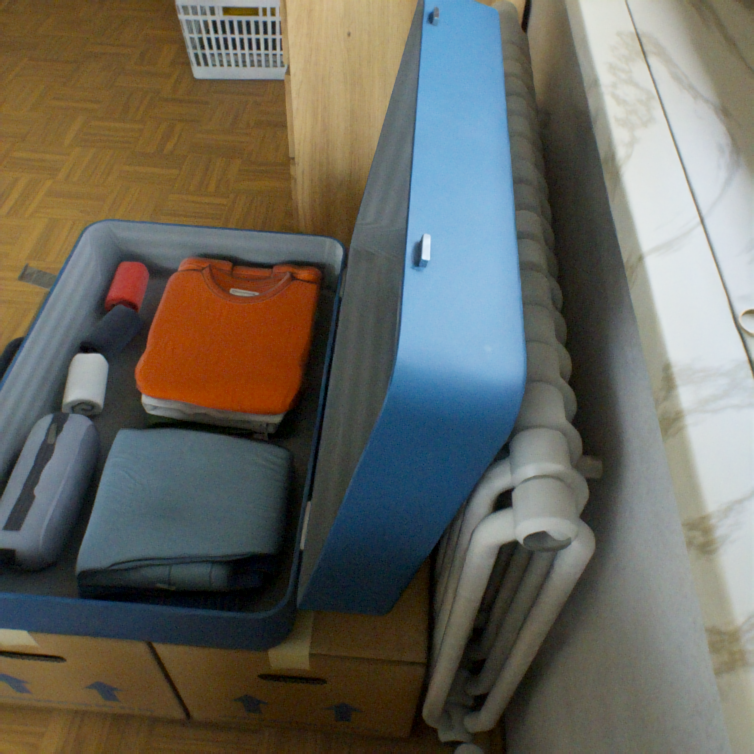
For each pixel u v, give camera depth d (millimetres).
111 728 1108
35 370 1027
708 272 467
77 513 925
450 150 632
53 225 1870
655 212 507
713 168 545
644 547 565
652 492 557
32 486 890
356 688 945
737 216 507
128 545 840
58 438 934
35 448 924
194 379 1016
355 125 1544
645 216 503
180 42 2535
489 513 631
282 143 2154
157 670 947
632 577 586
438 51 741
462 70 732
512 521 555
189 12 2200
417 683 913
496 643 871
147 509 871
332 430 915
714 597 333
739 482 364
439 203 579
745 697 300
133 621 799
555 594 634
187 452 925
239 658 888
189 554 838
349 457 893
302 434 1054
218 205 1950
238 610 882
